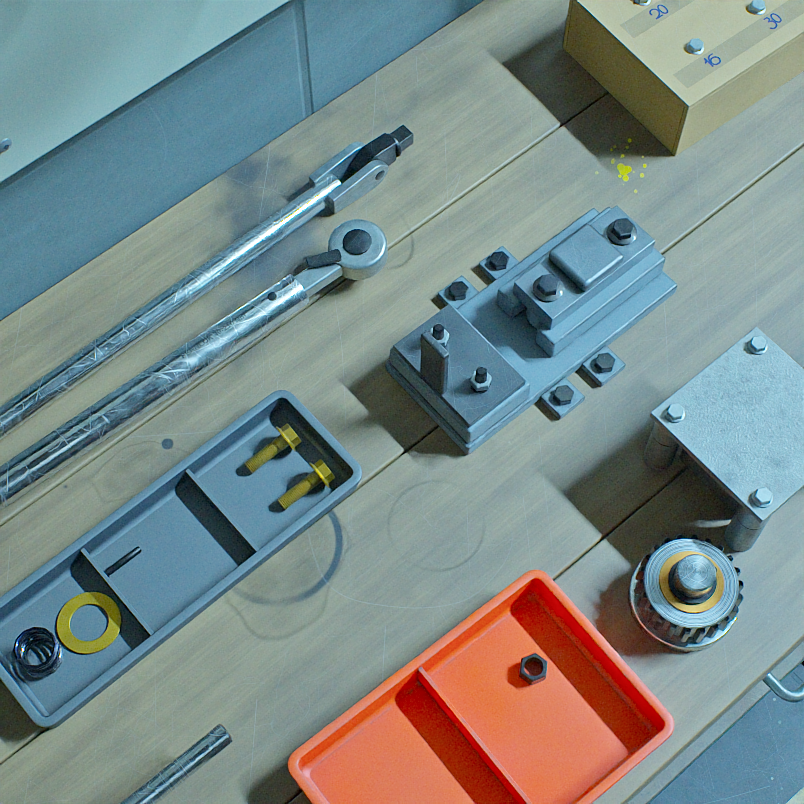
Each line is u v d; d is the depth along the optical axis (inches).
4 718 35.82
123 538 37.83
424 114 44.33
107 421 38.14
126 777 35.17
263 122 43.46
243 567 36.72
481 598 37.27
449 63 45.24
